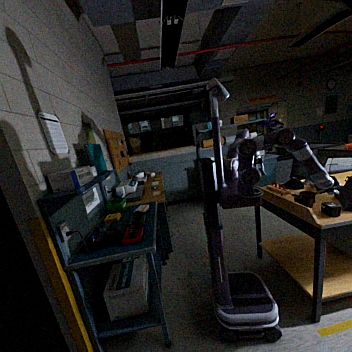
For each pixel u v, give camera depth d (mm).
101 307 1460
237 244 2240
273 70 5509
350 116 6048
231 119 3441
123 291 1254
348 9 1982
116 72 4198
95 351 1264
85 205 1456
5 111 861
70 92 1587
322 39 4337
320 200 1323
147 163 3694
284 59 5364
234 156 1256
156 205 1785
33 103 1071
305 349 1133
